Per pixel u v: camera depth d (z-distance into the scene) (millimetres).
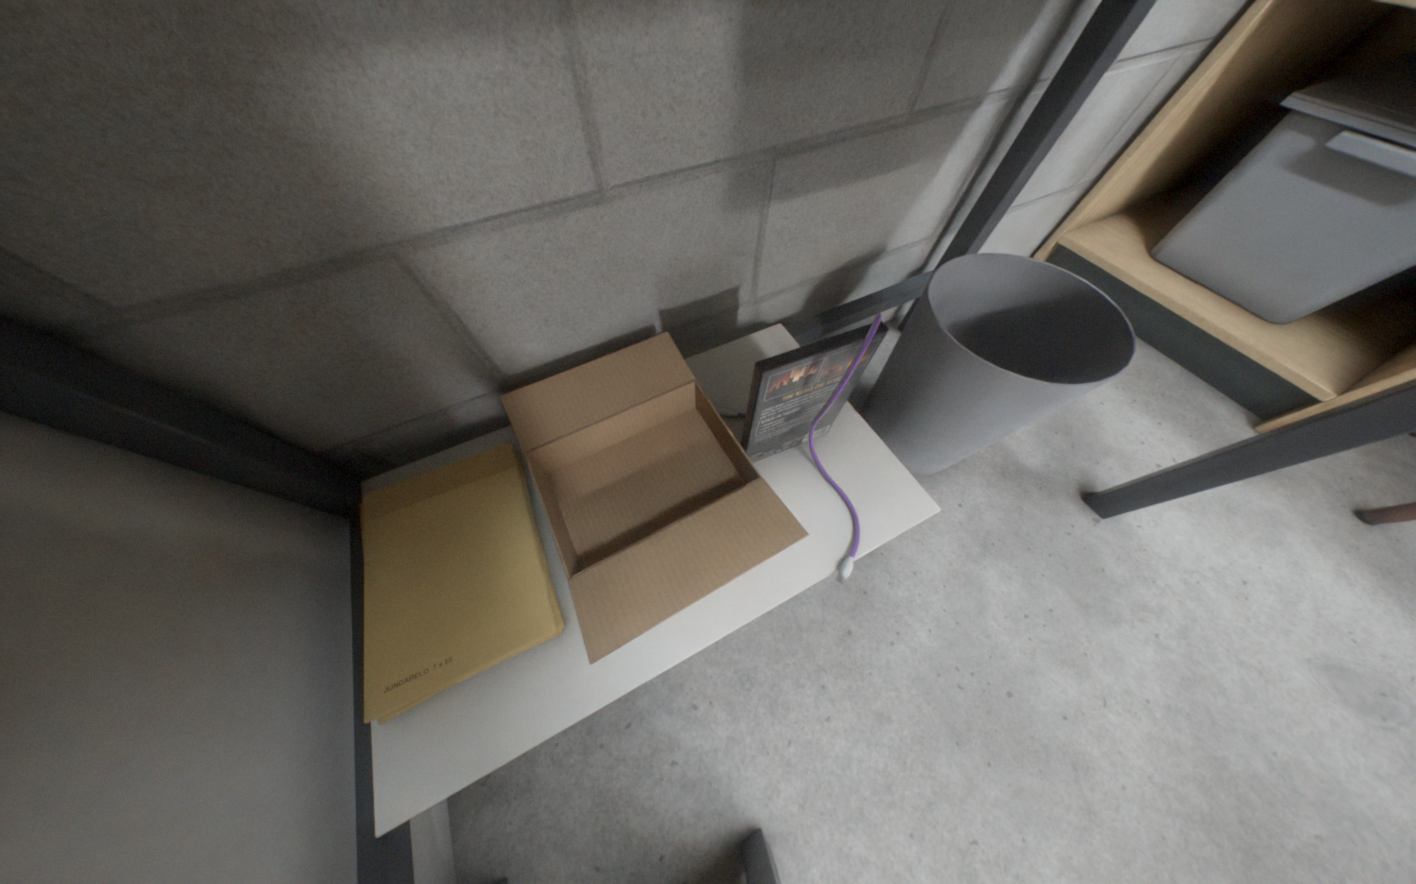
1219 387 739
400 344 379
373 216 289
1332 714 479
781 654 514
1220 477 465
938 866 411
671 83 308
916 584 560
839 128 410
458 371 436
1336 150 550
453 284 356
